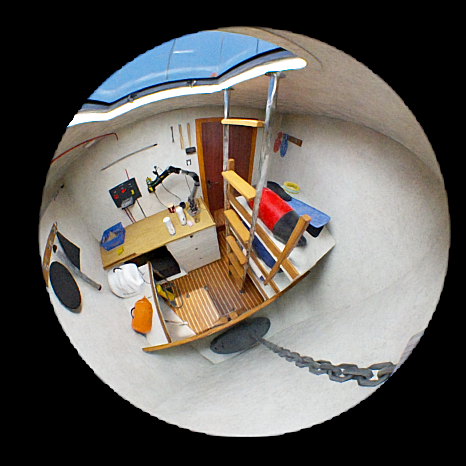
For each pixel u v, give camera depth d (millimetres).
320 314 775
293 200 849
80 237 484
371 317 243
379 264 362
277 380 260
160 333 681
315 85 154
